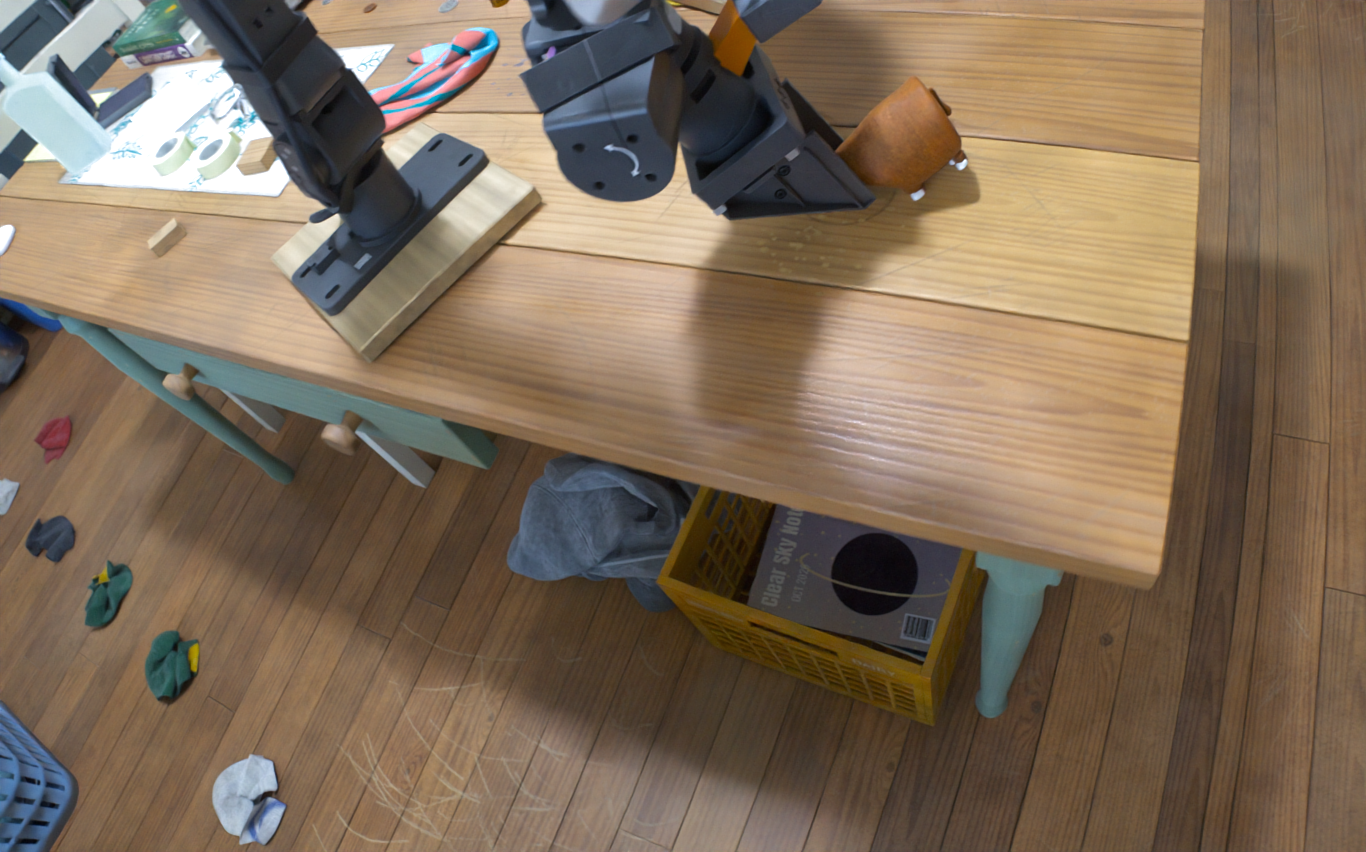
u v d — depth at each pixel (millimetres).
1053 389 469
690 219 624
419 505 1500
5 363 2156
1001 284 516
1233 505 1079
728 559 1166
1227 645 991
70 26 1175
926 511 455
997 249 530
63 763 1431
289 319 707
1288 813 872
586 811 1132
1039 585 588
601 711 1206
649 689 1203
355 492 1561
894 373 506
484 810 1172
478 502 1465
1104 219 518
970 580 968
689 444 523
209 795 1308
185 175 914
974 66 625
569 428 556
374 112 593
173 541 1644
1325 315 1172
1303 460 1076
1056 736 1005
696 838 1072
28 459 1964
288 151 575
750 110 494
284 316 712
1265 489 1074
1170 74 565
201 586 1556
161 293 800
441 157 710
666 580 981
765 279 573
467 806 1182
